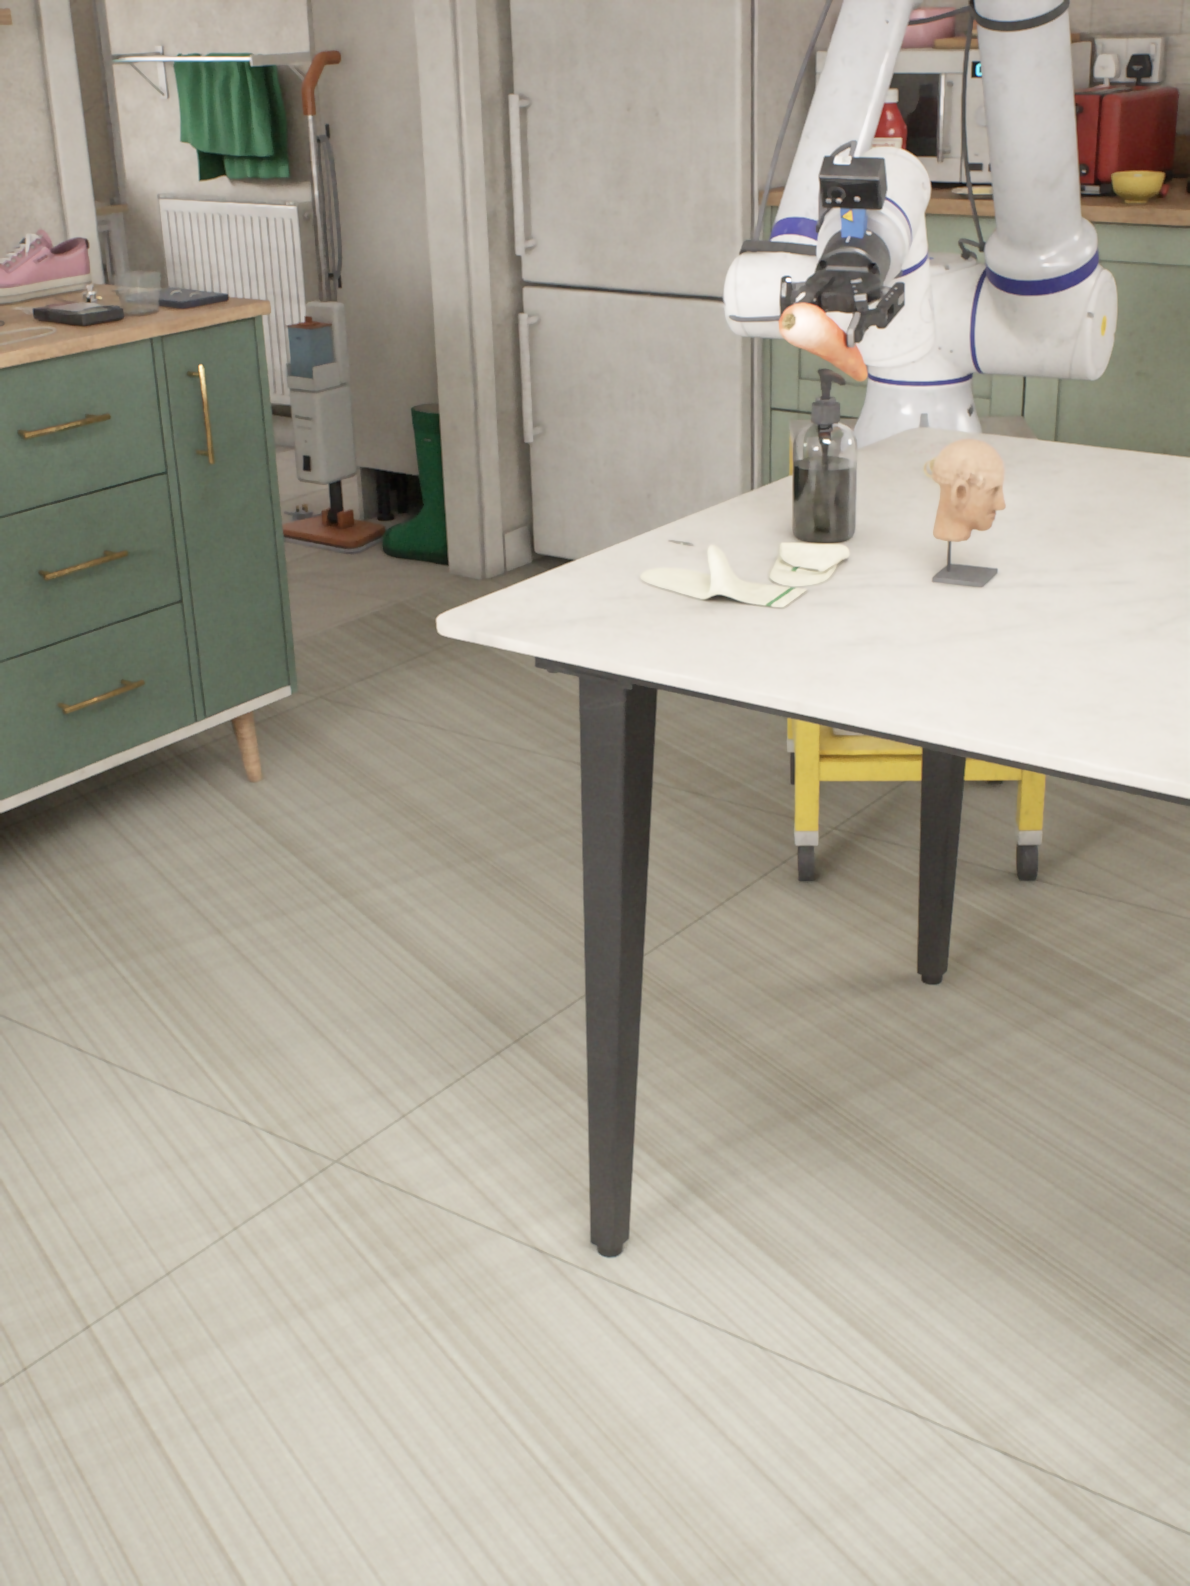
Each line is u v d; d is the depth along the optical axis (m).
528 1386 2.004
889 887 3.059
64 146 3.464
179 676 3.270
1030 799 3.002
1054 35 2.501
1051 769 1.621
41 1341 2.094
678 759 3.581
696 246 4.169
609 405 4.448
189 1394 2.009
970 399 2.950
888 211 2.130
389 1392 2.002
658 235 4.218
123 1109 2.522
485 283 4.444
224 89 5.617
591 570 2.040
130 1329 2.109
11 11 3.338
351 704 3.905
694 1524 1.820
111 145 4.837
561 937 2.935
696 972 2.820
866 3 2.412
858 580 1.979
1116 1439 1.907
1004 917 2.952
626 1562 1.779
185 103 5.739
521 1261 2.199
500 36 4.331
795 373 4.230
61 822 3.396
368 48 4.680
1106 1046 2.594
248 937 2.966
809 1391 1.985
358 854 3.235
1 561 2.934
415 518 4.825
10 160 3.398
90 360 2.987
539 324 4.492
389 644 4.249
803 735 2.983
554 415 4.553
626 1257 2.200
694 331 4.243
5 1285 2.187
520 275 4.558
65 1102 2.542
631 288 4.308
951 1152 2.375
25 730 3.036
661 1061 2.593
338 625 4.385
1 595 2.947
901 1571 1.759
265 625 3.406
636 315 4.321
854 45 2.397
